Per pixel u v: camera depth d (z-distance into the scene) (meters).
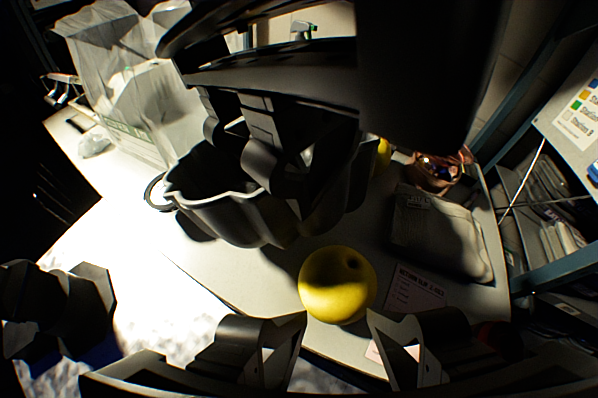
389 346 0.084
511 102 0.350
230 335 0.062
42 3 0.267
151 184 0.258
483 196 0.407
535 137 0.388
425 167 0.342
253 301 0.230
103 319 0.250
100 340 0.227
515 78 0.332
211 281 0.238
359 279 0.170
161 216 0.286
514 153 0.462
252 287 0.240
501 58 0.323
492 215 0.369
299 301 0.236
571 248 0.222
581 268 0.156
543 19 0.198
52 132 0.416
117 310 0.274
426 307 0.236
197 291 0.328
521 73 0.302
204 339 0.279
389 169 0.415
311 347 0.202
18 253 0.604
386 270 0.271
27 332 0.158
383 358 0.081
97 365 0.205
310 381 0.257
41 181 1.261
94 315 0.249
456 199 0.385
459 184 0.421
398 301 0.241
